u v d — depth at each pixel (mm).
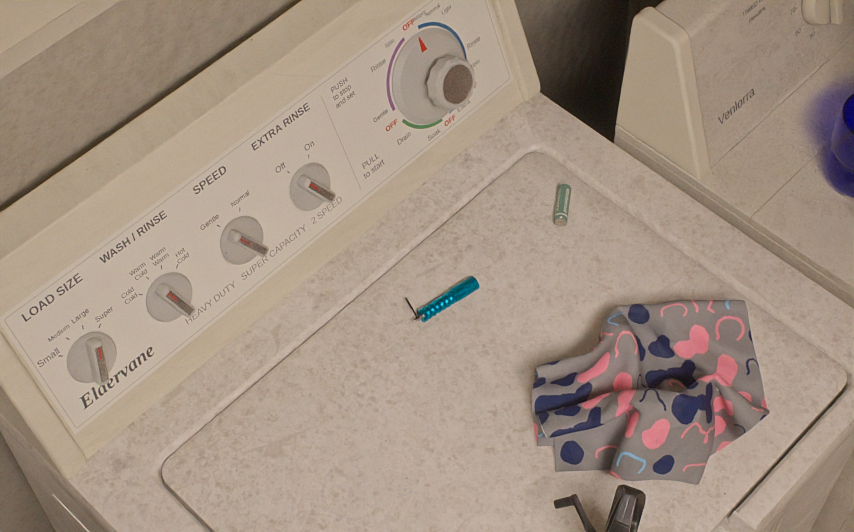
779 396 1368
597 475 1321
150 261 1322
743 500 1331
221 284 1384
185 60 1402
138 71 1358
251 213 1383
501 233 1484
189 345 1380
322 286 1450
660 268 1456
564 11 1973
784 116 1567
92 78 1315
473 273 1455
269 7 1454
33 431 1285
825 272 1454
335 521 1298
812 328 1414
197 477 1326
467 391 1374
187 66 1410
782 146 1542
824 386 1375
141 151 1291
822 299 1433
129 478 1327
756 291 1440
